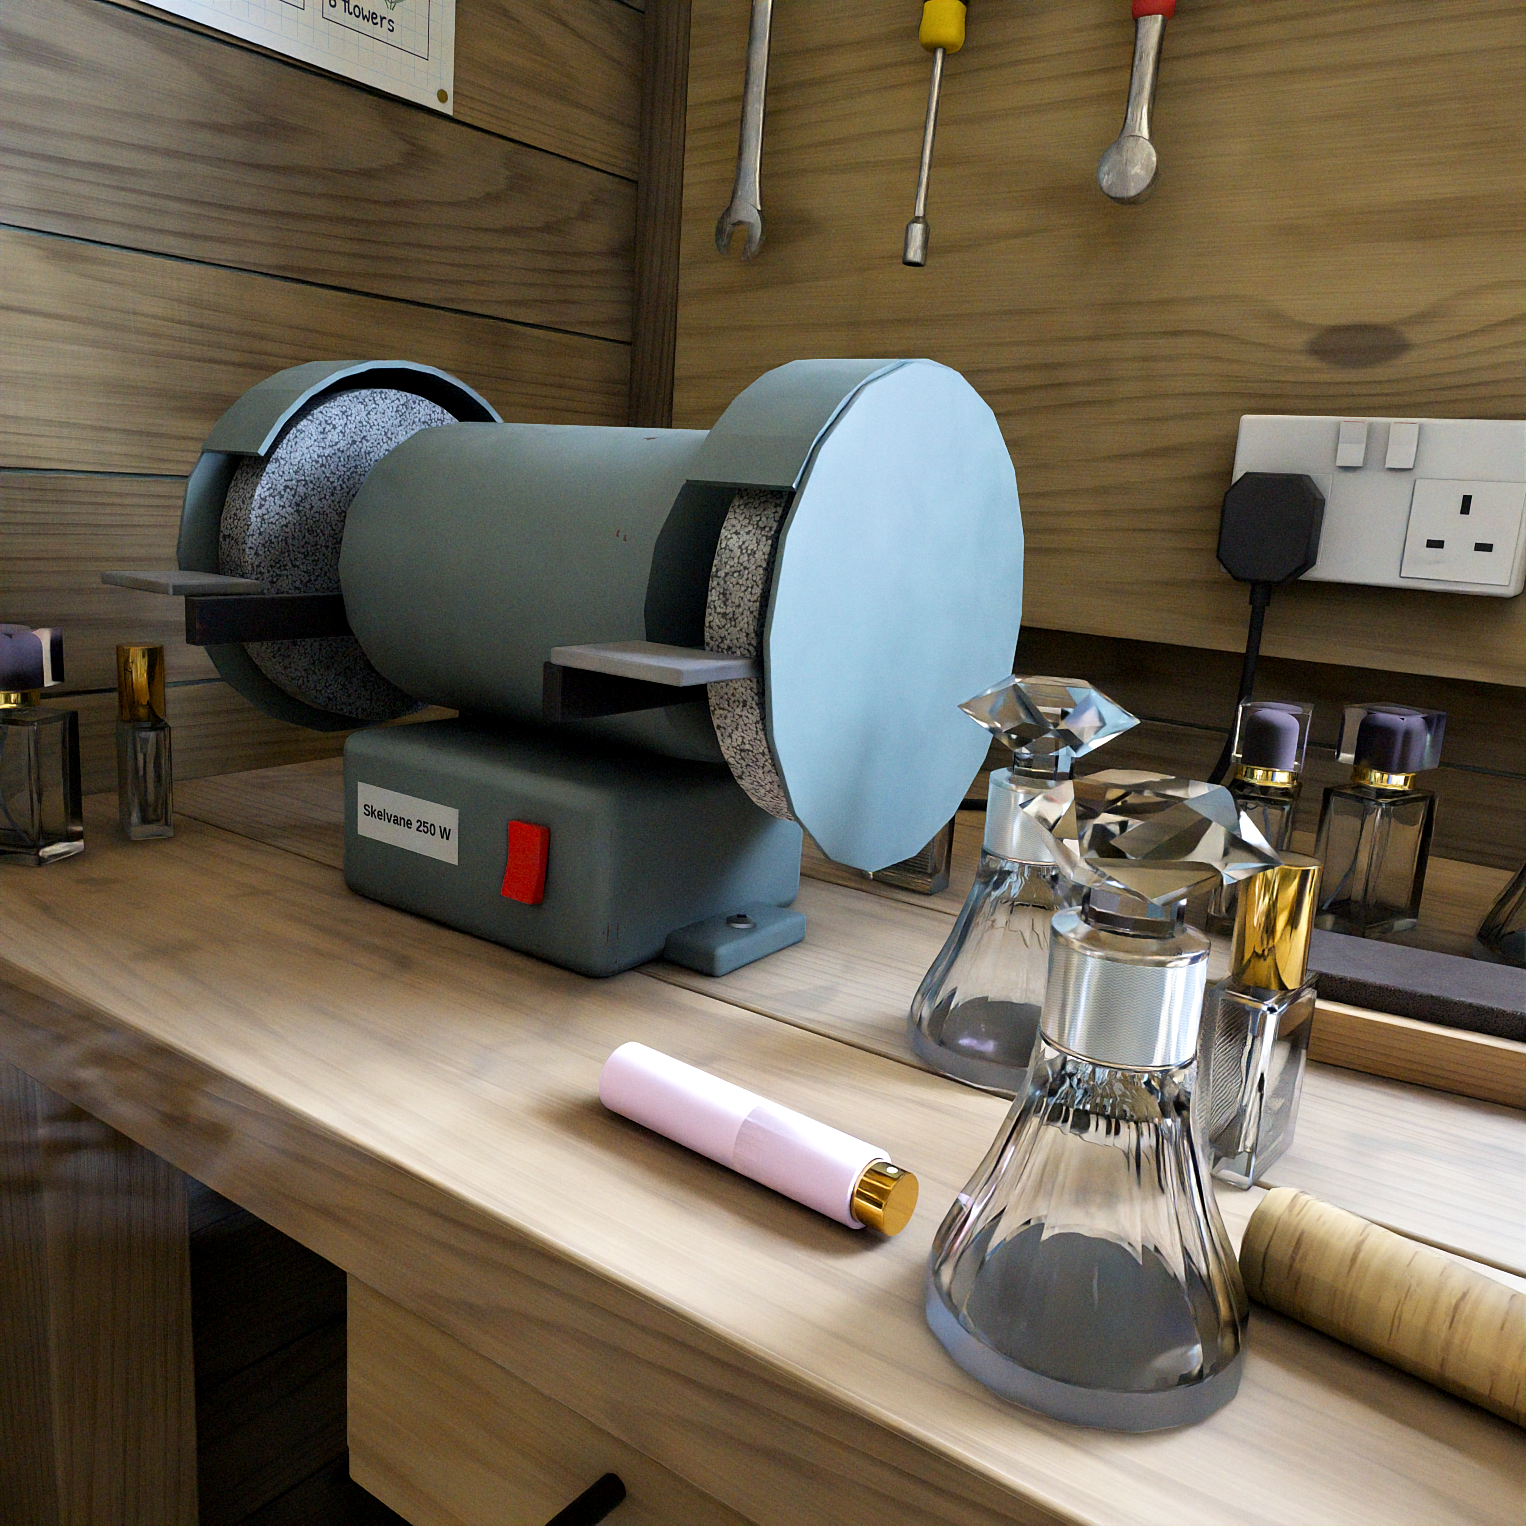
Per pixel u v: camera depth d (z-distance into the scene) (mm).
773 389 408
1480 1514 242
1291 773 555
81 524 698
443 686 521
